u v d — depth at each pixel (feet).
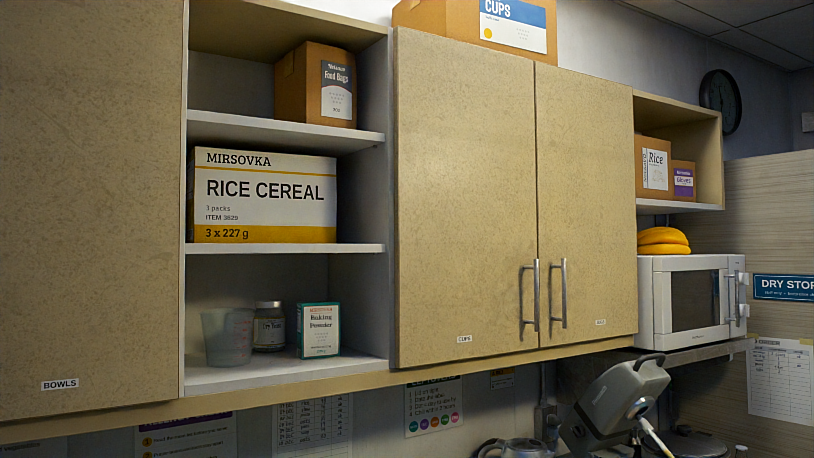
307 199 3.788
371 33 3.699
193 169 3.460
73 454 3.520
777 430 5.960
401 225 3.647
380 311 3.745
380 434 4.766
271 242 3.649
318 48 3.710
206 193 3.457
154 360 2.800
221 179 3.508
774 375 6.004
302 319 3.658
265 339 3.882
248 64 4.195
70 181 2.627
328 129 3.500
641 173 5.392
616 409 4.552
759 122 8.784
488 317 4.024
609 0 6.739
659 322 4.933
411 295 3.668
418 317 3.691
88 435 3.572
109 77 2.736
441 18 4.175
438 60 3.868
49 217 2.573
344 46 3.933
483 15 4.303
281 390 3.221
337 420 4.544
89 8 2.696
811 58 8.787
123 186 2.754
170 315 2.851
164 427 3.824
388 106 3.704
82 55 2.673
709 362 6.022
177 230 2.887
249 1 3.210
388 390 4.827
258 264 4.179
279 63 4.055
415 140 3.734
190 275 3.907
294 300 4.323
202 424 3.963
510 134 4.215
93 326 2.656
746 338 5.659
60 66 2.619
